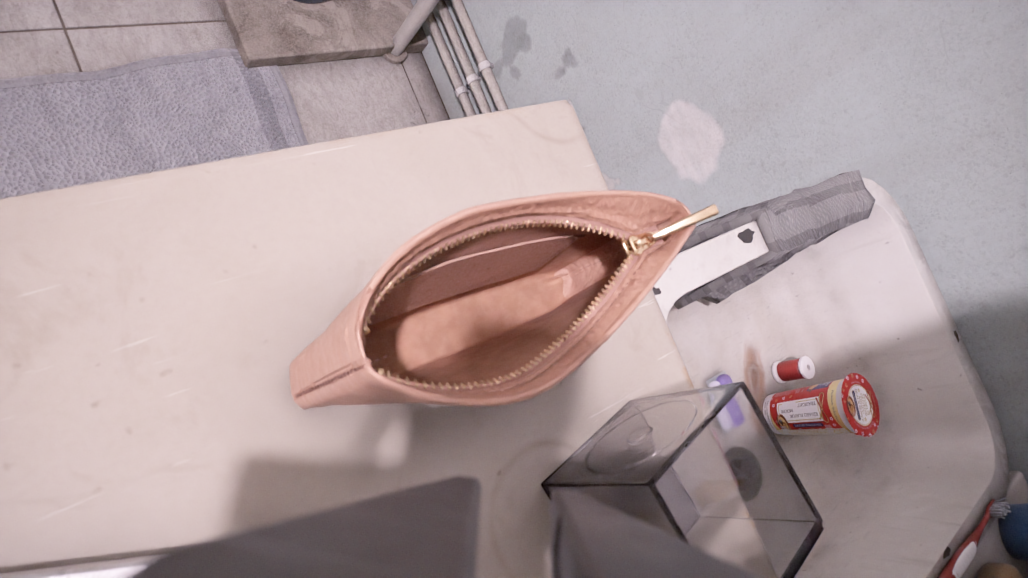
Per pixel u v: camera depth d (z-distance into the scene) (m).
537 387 0.214
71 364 0.226
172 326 0.246
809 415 0.736
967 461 0.740
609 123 1.108
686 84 0.973
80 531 0.215
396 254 0.198
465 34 1.330
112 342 0.234
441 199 0.326
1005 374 0.762
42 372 0.221
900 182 0.788
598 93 1.108
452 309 0.310
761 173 0.922
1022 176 0.695
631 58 1.035
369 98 1.358
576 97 1.148
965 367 0.743
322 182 0.294
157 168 1.090
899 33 0.743
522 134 0.367
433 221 0.320
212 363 0.250
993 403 0.780
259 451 0.250
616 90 1.076
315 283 0.280
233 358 0.254
